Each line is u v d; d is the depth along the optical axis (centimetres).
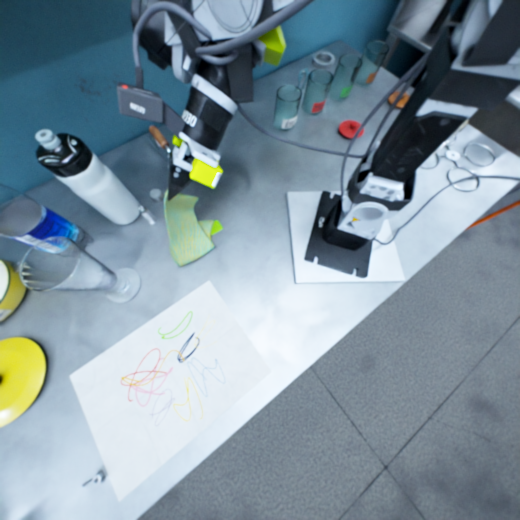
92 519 29.0
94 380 34.8
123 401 33.8
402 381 104.5
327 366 106.8
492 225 134.3
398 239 43.5
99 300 39.3
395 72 108.1
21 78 35.8
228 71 20.2
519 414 99.8
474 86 14.9
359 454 94.6
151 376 35.0
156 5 16.1
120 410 33.3
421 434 97.1
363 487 90.8
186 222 37.4
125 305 39.0
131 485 30.2
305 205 44.9
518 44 11.9
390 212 29.0
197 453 31.5
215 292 39.8
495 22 11.6
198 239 40.1
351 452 94.9
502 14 11.3
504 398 102.0
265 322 37.9
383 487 90.8
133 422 32.8
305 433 97.3
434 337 111.5
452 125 17.2
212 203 46.6
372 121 55.2
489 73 14.1
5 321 38.0
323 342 36.8
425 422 98.7
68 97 41.2
